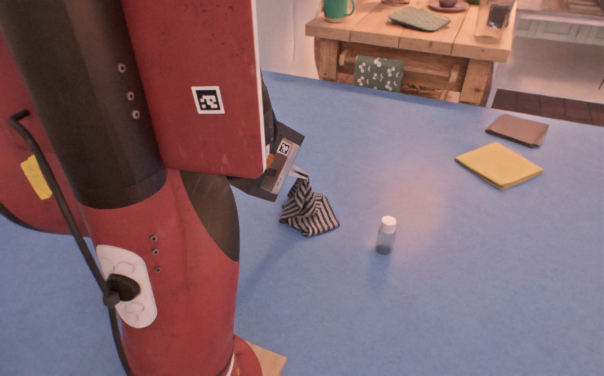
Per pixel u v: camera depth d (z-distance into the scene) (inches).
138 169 13.12
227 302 18.63
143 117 12.68
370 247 34.02
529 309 29.20
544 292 30.36
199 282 17.25
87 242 34.61
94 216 13.69
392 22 59.71
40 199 17.37
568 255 33.22
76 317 28.86
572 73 112.19
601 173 42.00
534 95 122.38
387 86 59.20
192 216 16.87
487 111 52.66
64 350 26.89
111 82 11.28
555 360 26.19
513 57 121.67
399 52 59.12
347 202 38.58
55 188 12.92
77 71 10.65
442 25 57.46
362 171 42.47
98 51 10.68
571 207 37.86
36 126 14.67
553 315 28.80
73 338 27.57
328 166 43.20
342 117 51.57
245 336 27.64
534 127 48.54
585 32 135.26
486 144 46.46
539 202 38.45
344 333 27.78
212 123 13.00
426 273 31.83
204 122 13.03
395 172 42.31
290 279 31.43
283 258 33.11
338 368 25.85
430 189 40.06
